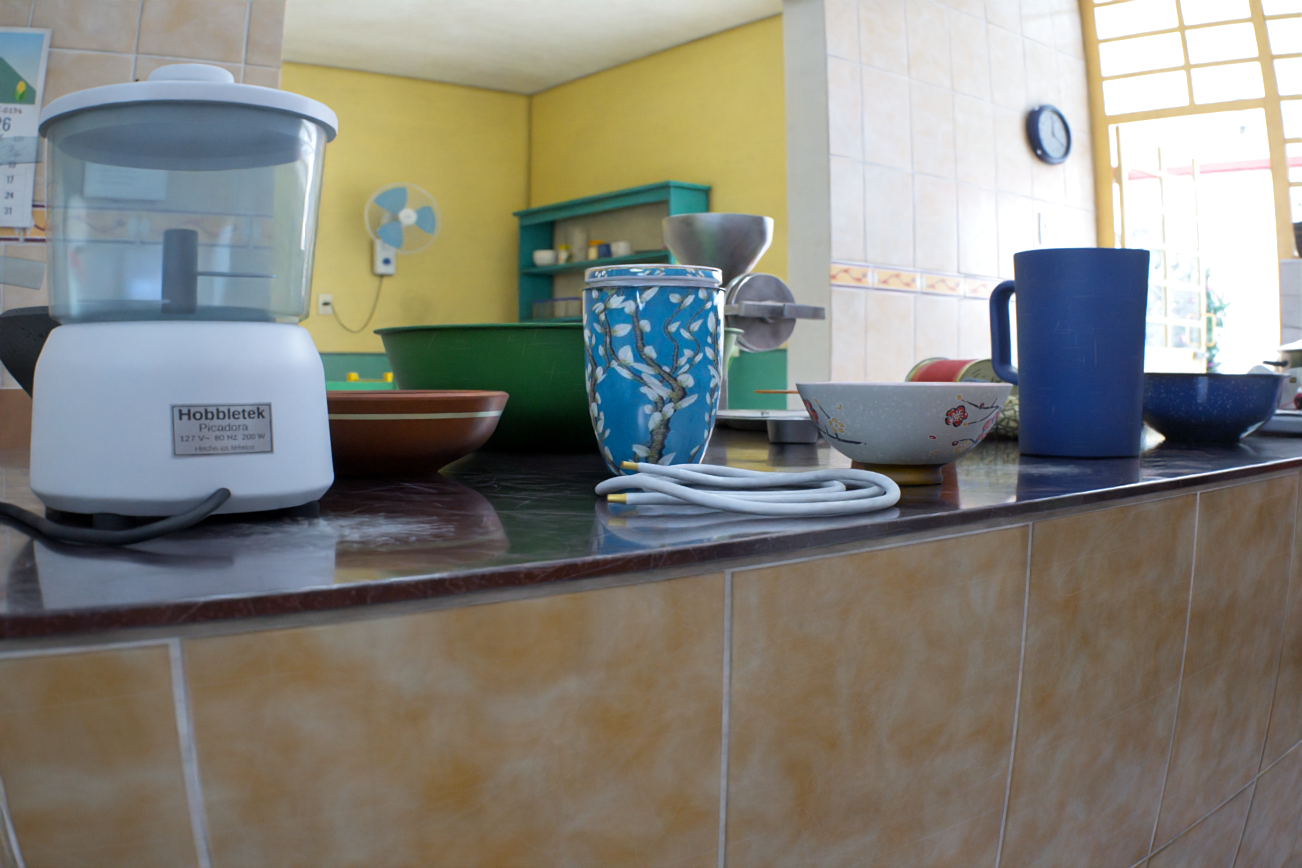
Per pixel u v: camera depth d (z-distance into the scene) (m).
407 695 0.335
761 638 0.425
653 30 4.801
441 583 0.338
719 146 4.855
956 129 3.102
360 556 0.368
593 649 0.377
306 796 0.315
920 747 0.494
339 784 0.321
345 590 0.319
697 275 0.634
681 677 0.402
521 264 5.722
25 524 0.421
